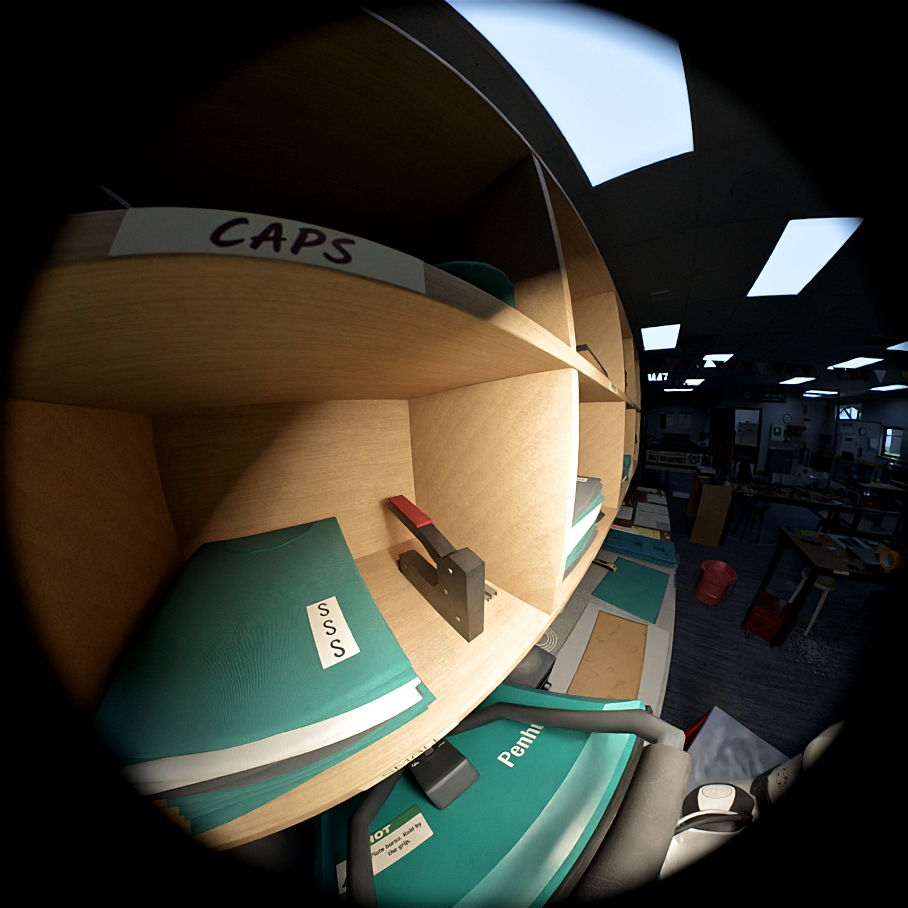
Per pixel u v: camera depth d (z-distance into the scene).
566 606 0.683
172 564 0.138
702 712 0.375
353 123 0.080
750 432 4.871
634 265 1.136
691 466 2.952
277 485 0.272
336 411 0.327
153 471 0.137
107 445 0.068
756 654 0.449
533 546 0.239
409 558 0.307
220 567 0.152
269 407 0.255
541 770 0.085
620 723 0.076
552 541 0.219
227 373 0.105
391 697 0.089
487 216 0.205
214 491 0.207
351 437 0.349
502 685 0.249
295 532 0.255
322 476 0.320
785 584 0.708
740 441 5.075
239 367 0.102
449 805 0.069
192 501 0.184
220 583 0.131
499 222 0.195
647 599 0.637
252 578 0.151
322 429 0.314
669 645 0.415
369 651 0.104
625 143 0.305
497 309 0.100
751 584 0.944
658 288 1.324
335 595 0.152
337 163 0.126
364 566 0.345
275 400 0.243
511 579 0.271
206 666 0.057
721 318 1.383
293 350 0.101
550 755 0.098
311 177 0.133
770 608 0.537
